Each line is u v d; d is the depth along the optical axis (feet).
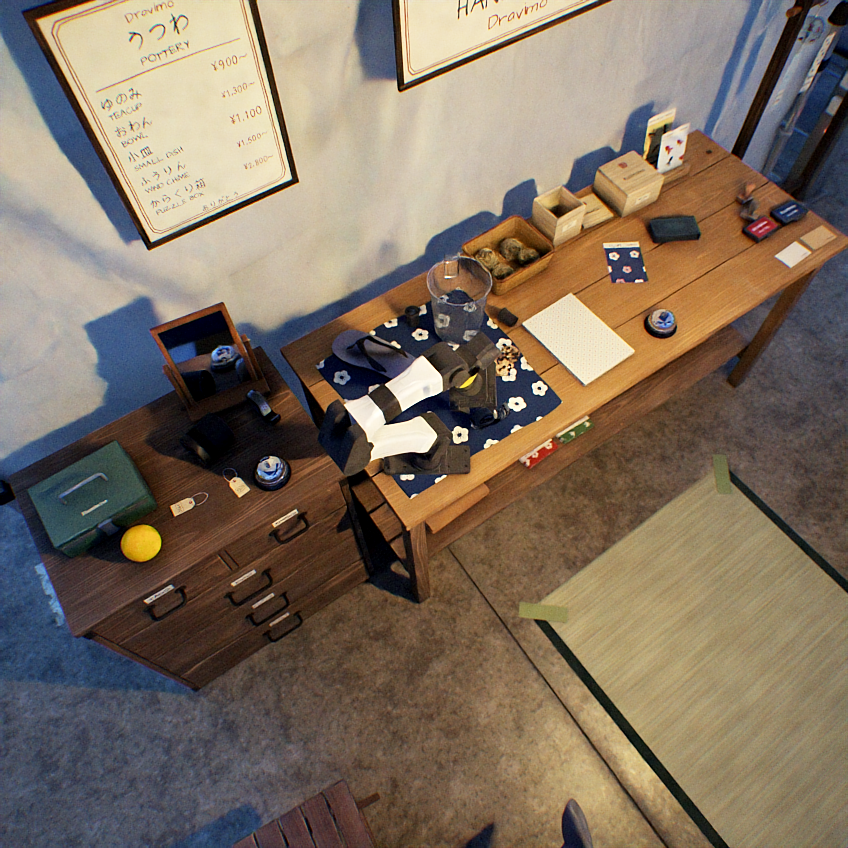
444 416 5.411
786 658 6.785
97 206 4.287
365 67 4.942
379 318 5.911
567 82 6.041
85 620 4.453
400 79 4.653
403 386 4.112
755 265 6.155
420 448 4.735
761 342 7.604
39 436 5.407
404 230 6.313
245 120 4.206
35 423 5.289
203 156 4.219
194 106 3.954
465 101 5.514
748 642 6.866
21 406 5.087
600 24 5.714
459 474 5.159
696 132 7.069
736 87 7.745
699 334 5.780
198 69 3.812
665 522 7.516
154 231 4.405
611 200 6.463
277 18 4.110
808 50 7.929
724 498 7.647
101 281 4.858
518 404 5.457
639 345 5.732
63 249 4.490
